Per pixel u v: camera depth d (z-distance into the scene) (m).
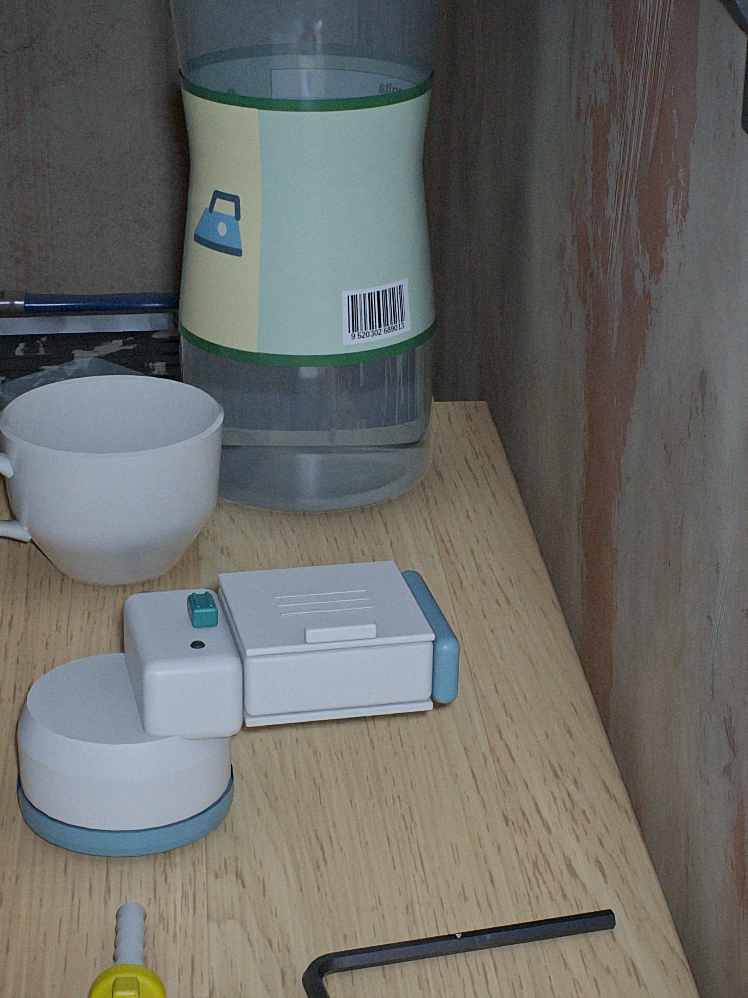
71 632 0.822
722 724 0.588
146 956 0.636
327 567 0.720
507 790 0.721
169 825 0.684
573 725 0.761
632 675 0.709
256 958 0.635
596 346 0.759
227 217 0.882
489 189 1.020
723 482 0.580
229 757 0.698
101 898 0.662
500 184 0.983
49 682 0.701
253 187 0.872
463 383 1.136
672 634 0.648
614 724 0.742
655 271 0.659
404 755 0.742
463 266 1.124
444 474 0.963
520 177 0.923
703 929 0.616
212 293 0.896
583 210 0.777
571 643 0.818
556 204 0.834
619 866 0.681
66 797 0.674
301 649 0.669
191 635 0.680
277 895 0.665
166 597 0.704
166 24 1.764
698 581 0.612
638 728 0.702
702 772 0.613
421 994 0.620
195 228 0.901
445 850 0.688
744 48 0.547
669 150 0.636
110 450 0.899
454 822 0.703
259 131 0.860
